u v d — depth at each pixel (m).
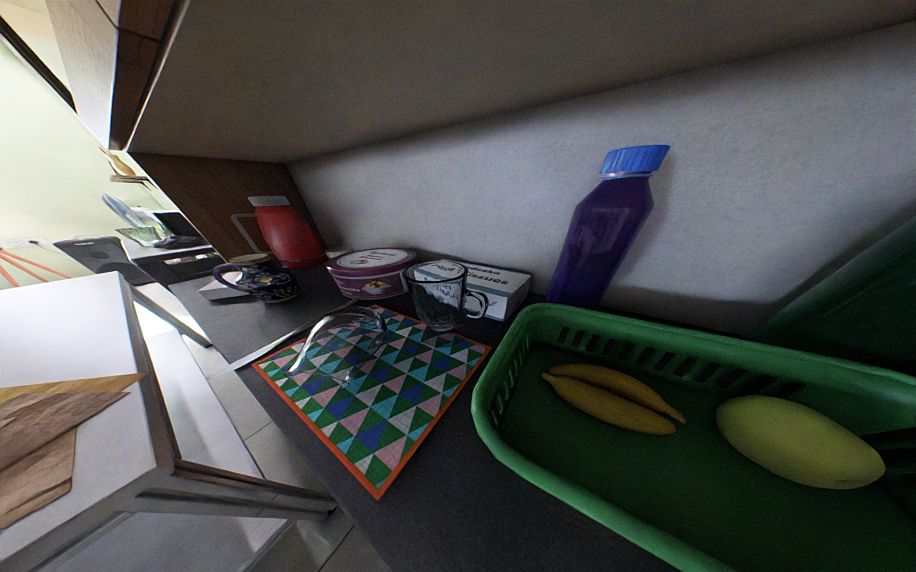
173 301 1.966
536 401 0.199
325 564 0.530
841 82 0.158
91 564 0.425
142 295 1.057
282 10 0.114
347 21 0.122
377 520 0.132
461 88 0.205
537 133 0.269
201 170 0.490
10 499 0.229
